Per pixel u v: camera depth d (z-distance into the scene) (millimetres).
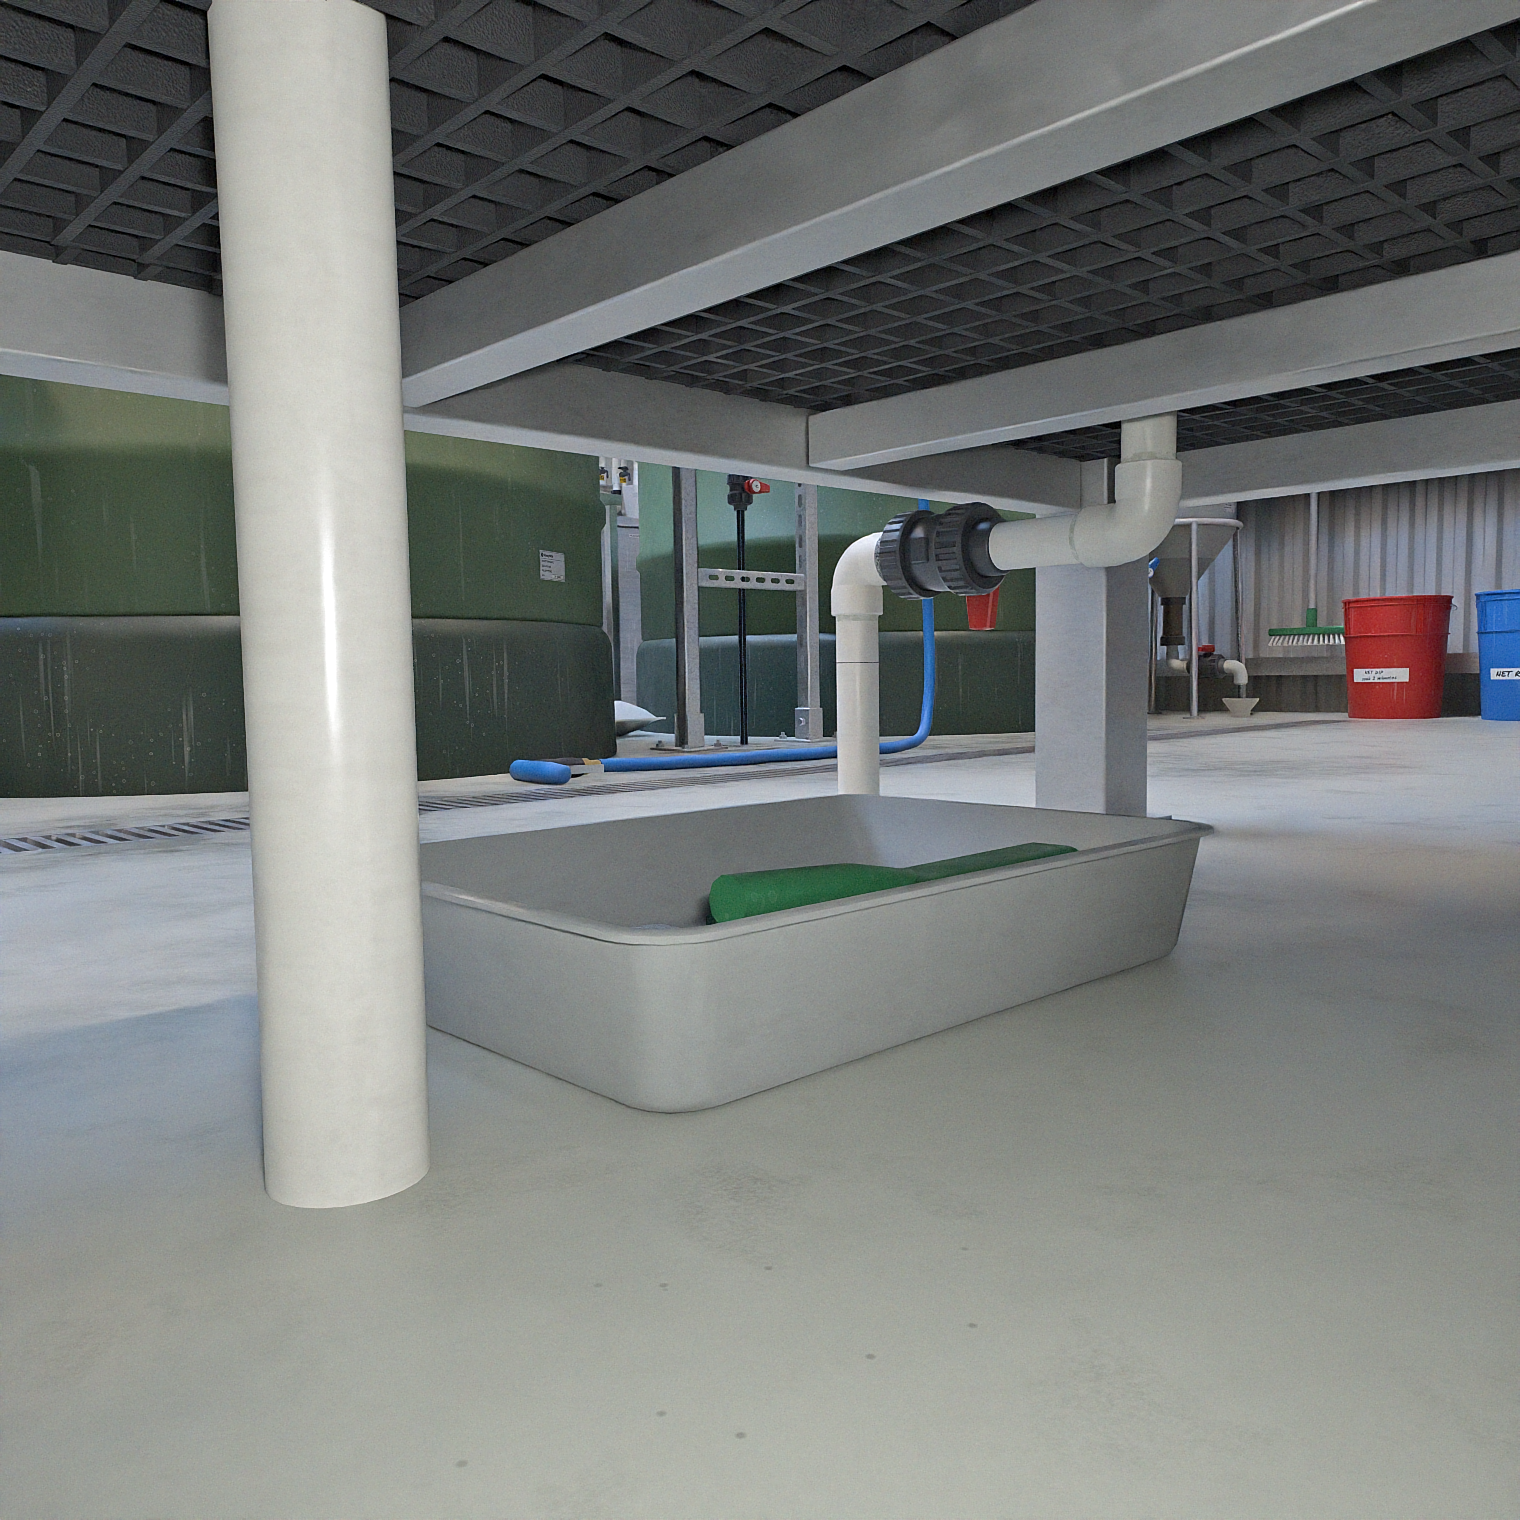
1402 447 1090
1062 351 847
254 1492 272
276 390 396
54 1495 273
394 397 419
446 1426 294
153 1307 352
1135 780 1333
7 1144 479
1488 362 897
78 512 1902
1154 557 4155
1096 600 1285
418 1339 332
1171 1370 312
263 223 392
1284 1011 631
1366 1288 352
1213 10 349
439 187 557
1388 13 325
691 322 777
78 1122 501
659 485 3625
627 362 846
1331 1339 326
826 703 3293
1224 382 752
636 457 936
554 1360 321
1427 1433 287
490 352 642
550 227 615
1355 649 3862
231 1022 641
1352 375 729
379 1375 316
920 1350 323
